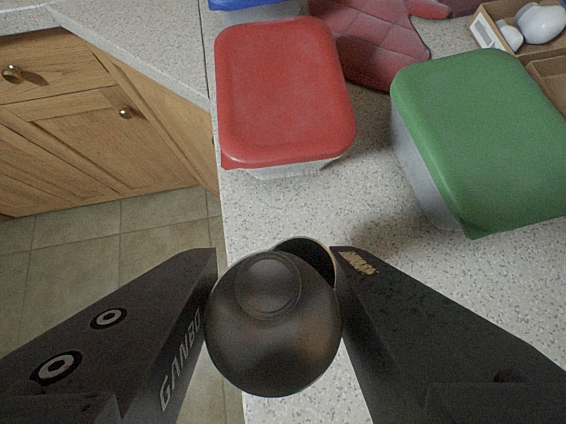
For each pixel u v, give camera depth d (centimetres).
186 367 7.1
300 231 27.3
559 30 31.2
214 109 33.2
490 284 24.8
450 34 35.9
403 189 28.4
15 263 121.3
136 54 37.1
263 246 26.9
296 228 27.4
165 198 129.4
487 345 5.6
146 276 8.6
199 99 35.6
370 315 6.5
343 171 29.5
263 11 39.0
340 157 30.1
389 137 30.7
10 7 41.8
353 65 33.1
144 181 107.9
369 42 34.7
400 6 37.1
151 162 95.7
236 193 29.1
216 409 98.6
